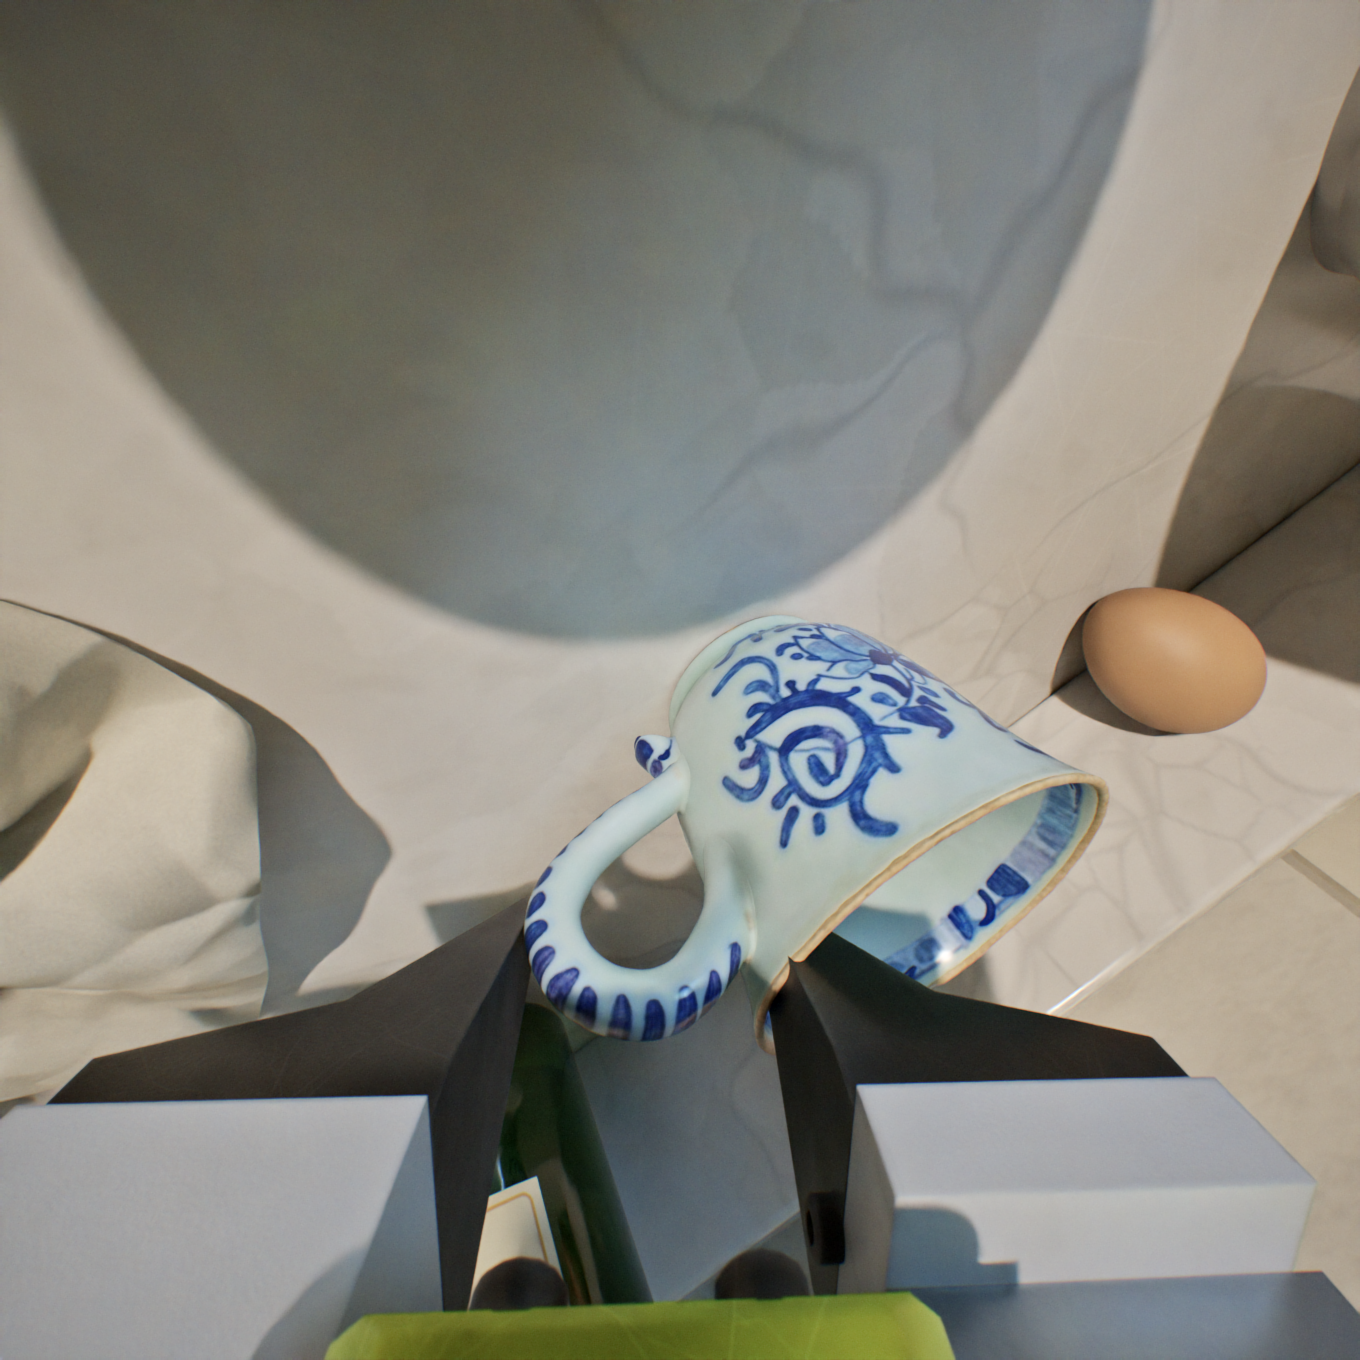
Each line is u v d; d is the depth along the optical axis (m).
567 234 0.091
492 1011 0.089
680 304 0.103
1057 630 0.225
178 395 0.082
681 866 0.207
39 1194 0.054
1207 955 0.217
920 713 0.115
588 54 0.080
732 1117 0.221
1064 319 0.141
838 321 0.117
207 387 0.083
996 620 0.203
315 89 0.072
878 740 0.110
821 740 0.113
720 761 0.124
